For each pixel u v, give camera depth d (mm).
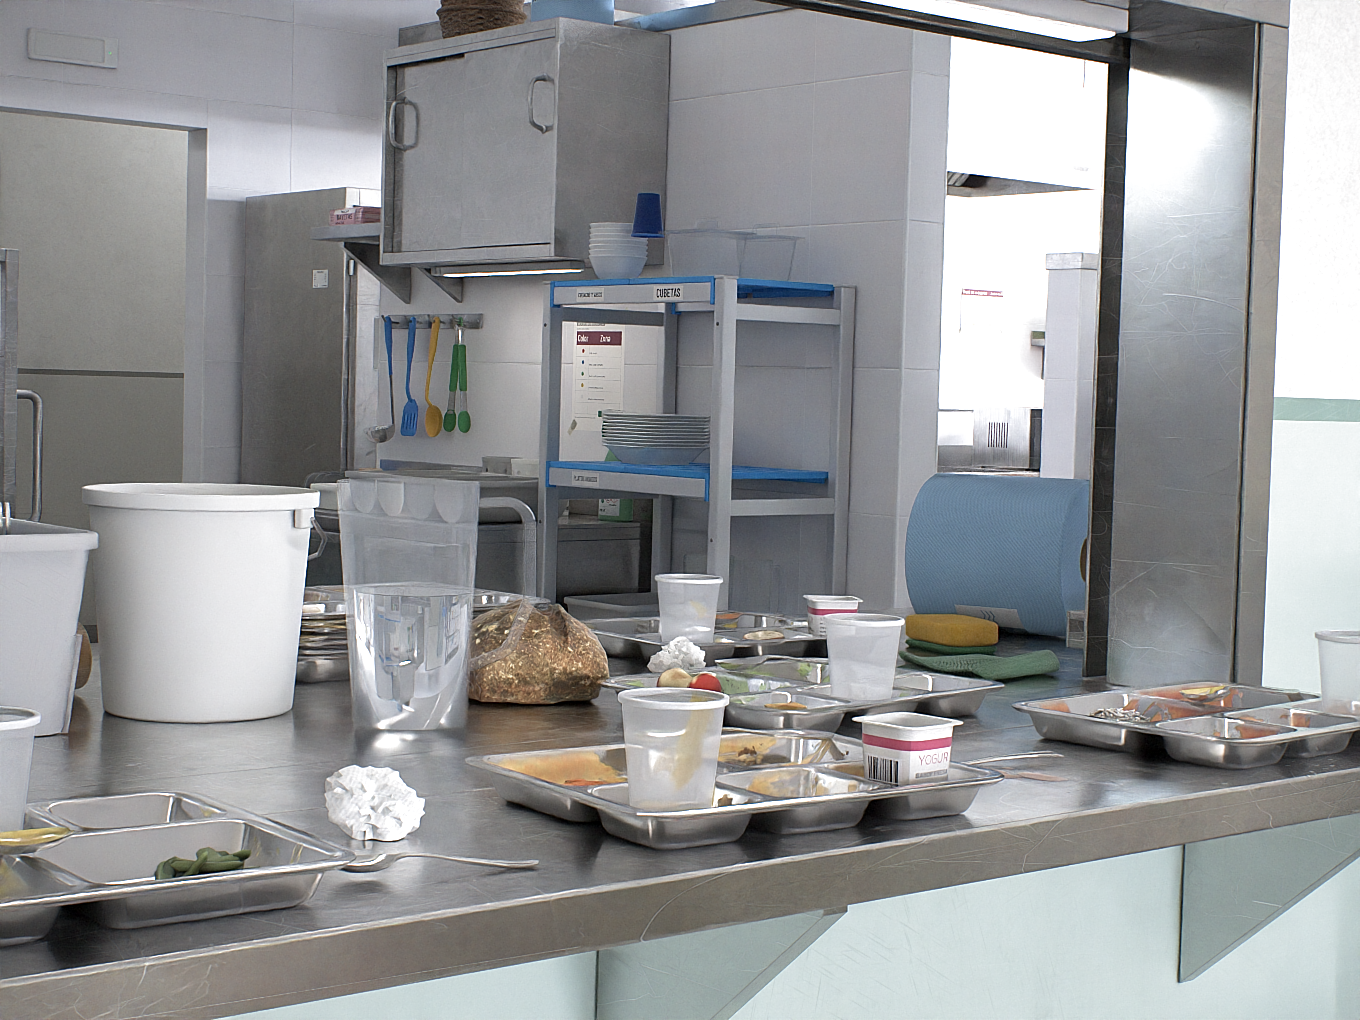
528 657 2054
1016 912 2036
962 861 1531
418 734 1878
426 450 6077
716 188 5113
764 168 4983
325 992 1205
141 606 1894
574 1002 1707
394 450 6205
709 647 2348
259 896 1228
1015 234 10739
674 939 1642
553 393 4995
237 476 8095
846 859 1458
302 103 8179
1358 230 2326
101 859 1295
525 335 5708
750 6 5002
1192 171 2249
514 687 2052
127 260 9742
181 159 9880
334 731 1882
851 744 1716
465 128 5334
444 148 5444
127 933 1184
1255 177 2197
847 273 4778
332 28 8242
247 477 8002
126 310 9752
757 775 1571
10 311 3990
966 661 2420
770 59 4963
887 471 4690
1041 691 2266
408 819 1451
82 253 9605
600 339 5460
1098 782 1736
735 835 1457
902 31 4641
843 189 4785
